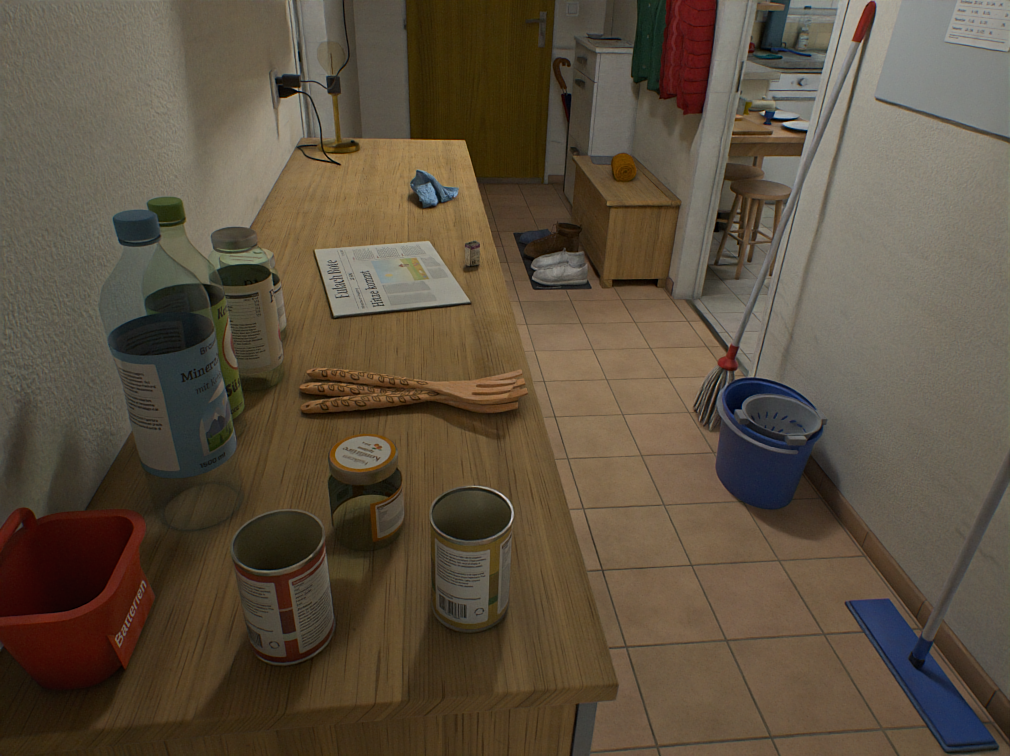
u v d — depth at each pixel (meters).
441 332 1.168
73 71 0.791
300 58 3.054
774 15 4.766
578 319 3.308
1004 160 1.563
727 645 1.766
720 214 4.397
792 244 2.429
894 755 1.543
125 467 0.843
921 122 1.809
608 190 3.532
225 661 0.622
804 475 2.360
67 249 0.761
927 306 1.800
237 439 0.897
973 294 1.654
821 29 4.931
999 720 1.610
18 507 0.659
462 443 0.907
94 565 0.645
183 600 0.678
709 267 3.930
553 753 0.674
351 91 4.209
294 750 0.627
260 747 0.619
